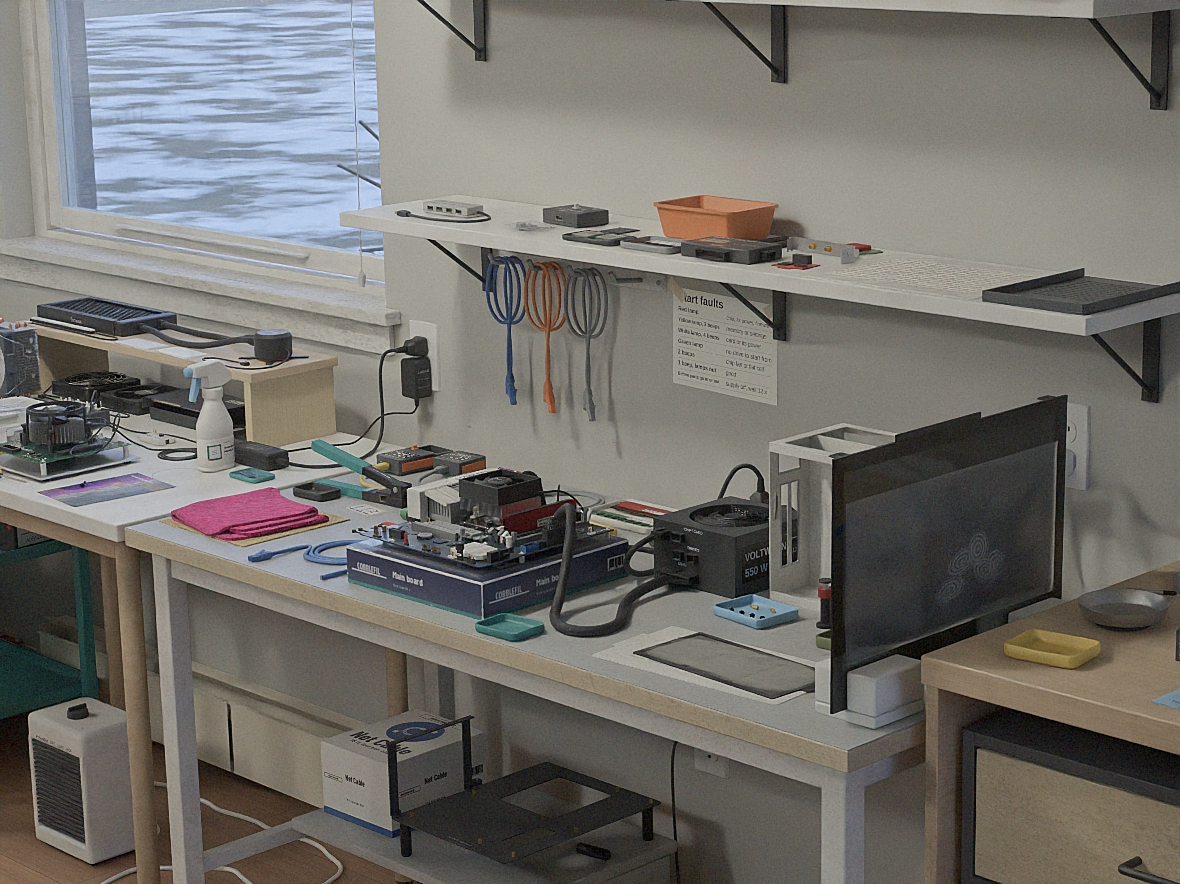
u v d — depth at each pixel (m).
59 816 4.526
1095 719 2.690
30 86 5.141
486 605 3.305
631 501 3.847
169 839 4.610
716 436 3.835
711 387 3.823
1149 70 3.178
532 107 3.995
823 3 3.210
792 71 3.598
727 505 3.559
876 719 2.878
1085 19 3.232
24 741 5.128
